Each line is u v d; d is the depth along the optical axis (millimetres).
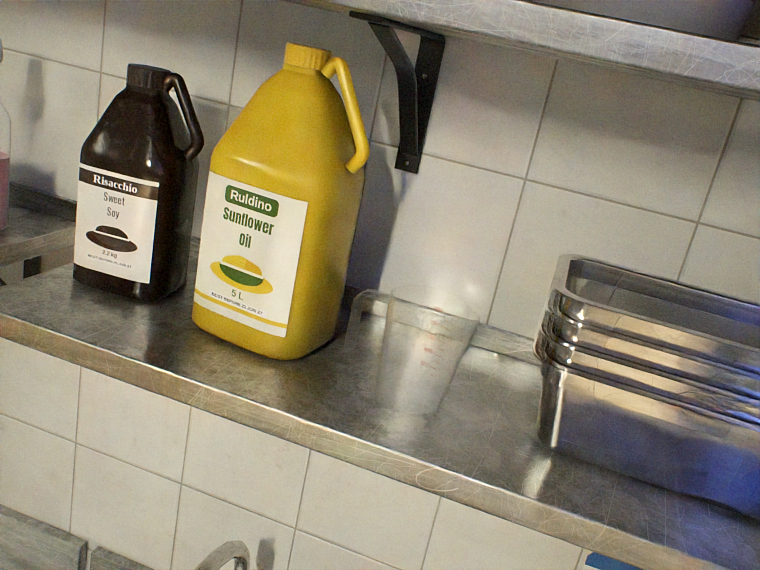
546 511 595
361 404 690
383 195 884
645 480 651
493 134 826
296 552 1068
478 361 844
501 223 849
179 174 782
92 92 968
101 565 1166
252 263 713
